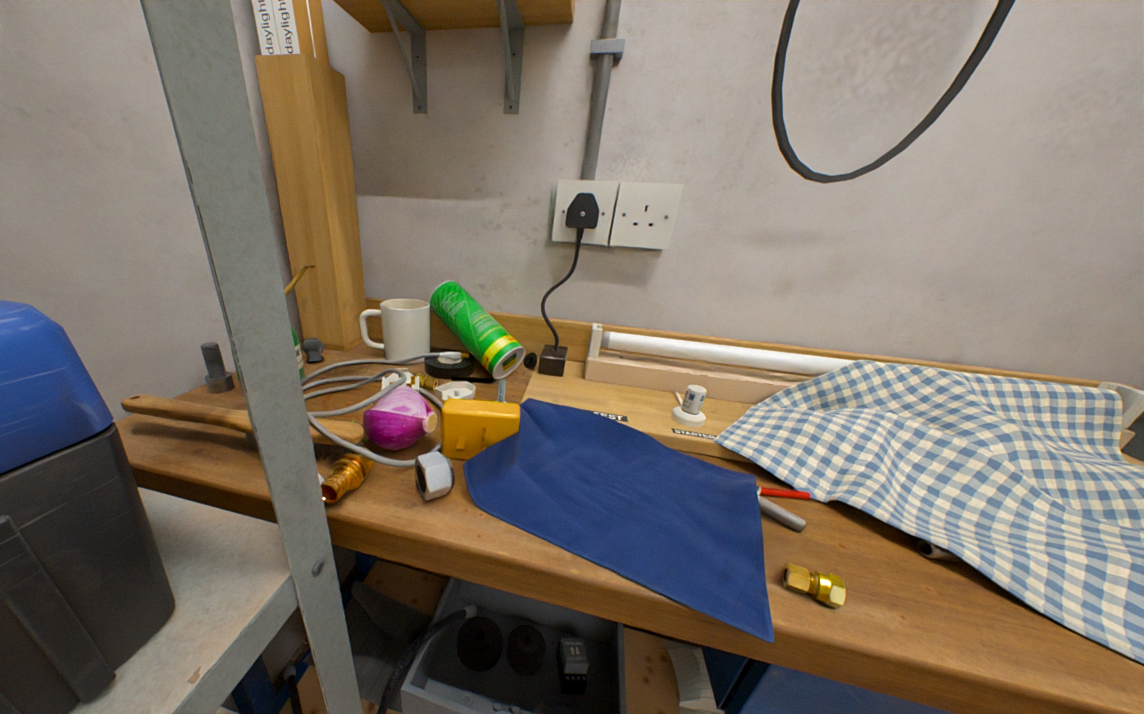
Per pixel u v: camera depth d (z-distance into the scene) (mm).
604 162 551
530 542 293
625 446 418
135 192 420
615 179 556
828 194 502
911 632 243
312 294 625
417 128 595
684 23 470
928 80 438
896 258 512
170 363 485
